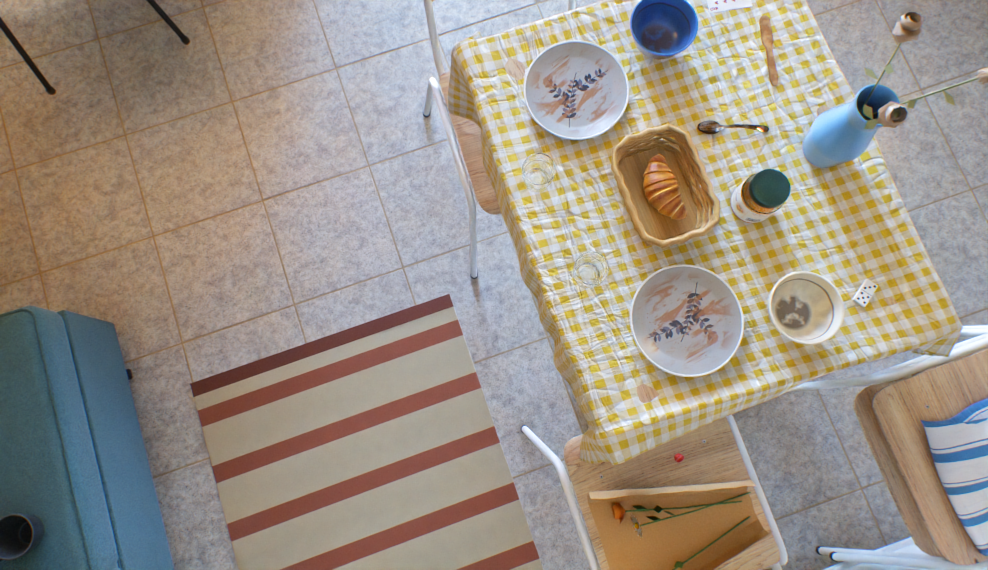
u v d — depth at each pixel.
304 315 2.075
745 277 1.325
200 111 2.200
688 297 1.311
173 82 2.218
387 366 2.040
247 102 2.204
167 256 2.112
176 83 2.217
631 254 1.335
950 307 1.310
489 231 2.121
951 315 1.308
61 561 1.546
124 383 1.963
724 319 1.301
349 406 2.019
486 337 2.060
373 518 1.961
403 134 2.182
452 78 1.510
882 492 1.973
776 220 1.346
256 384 2.033
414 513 1.963
